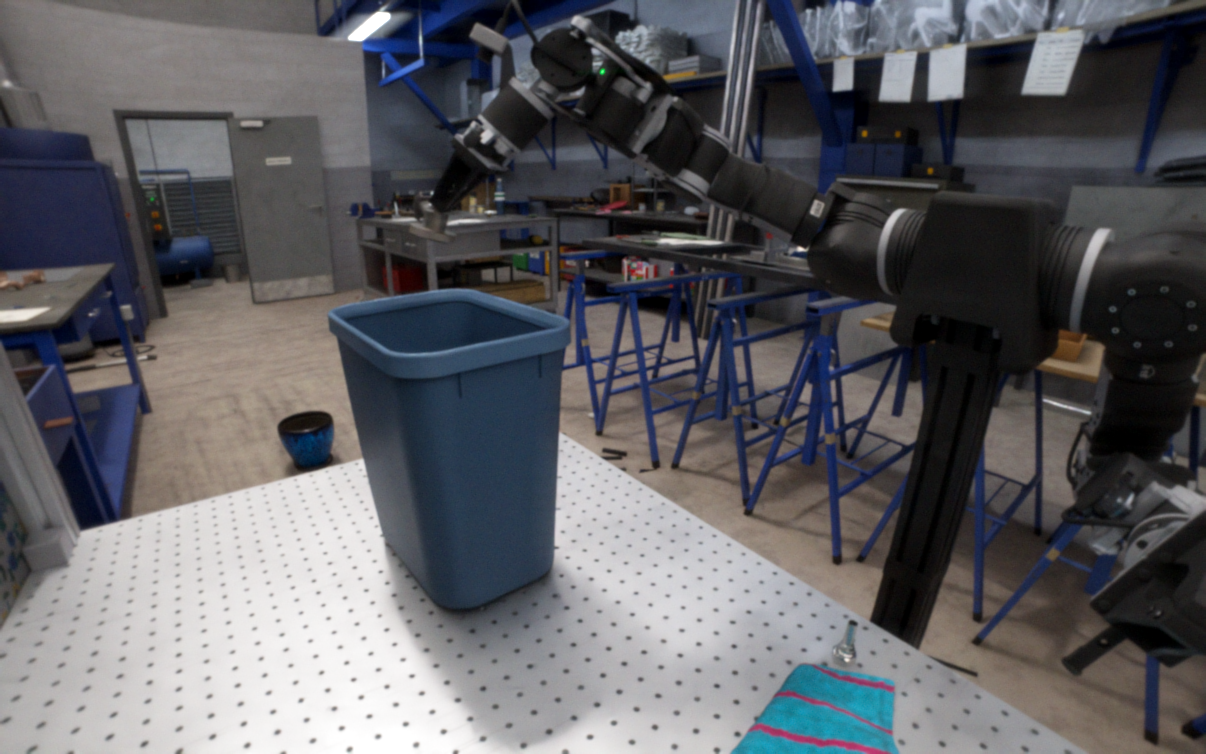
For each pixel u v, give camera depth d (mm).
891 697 479
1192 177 2573
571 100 5887
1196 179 2555
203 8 6975
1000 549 1946
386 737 448
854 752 411
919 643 712
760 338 2370
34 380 1332
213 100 5262
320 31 7937
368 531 740
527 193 8008
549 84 537
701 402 3348
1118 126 2862
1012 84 3212
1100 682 1368
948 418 585
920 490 637
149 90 4916
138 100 4887
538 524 617
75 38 4520
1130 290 410
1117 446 515
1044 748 424
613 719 475
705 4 4907
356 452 2710
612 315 5370
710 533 748
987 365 539
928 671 509
